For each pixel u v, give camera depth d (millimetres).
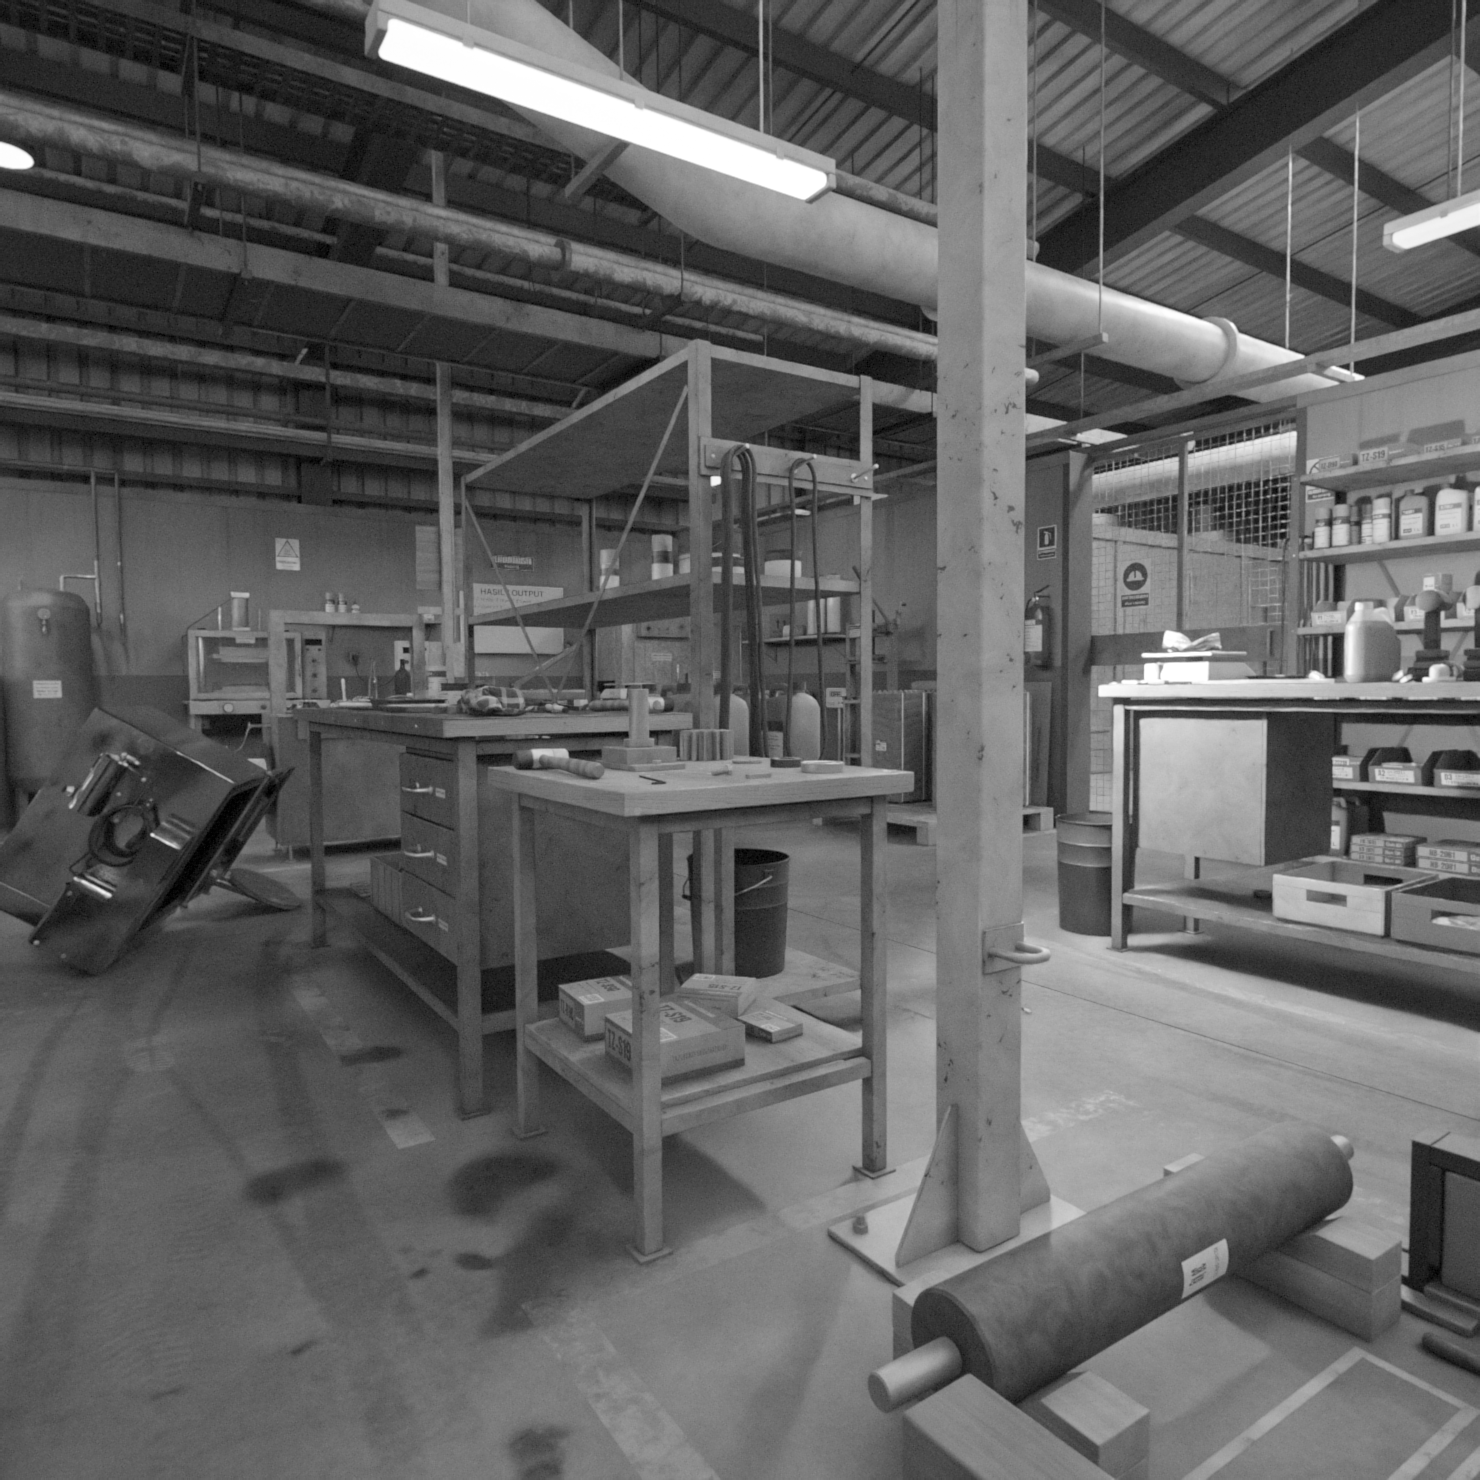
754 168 2611
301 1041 2578
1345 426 4837
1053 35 6047
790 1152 1941
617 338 5158
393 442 8039
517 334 4956
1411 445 4296
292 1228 1679
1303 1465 1153
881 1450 1181
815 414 6442
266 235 7008
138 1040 2595
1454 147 7561
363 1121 2095
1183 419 12648
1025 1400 1121
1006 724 1557
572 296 7902
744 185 3636
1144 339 5028
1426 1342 1344
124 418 7014
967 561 1539
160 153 3669
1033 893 4360
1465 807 4465
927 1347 1117
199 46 3712
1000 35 1497
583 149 3449
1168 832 3277
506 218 7003
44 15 3602
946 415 1566
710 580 2380
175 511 7276
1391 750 4499
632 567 9366
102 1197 1787
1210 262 8915
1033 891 4402
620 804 1508
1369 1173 1841
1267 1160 1456
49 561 6867
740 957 2681
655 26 5682
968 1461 909
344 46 5396
